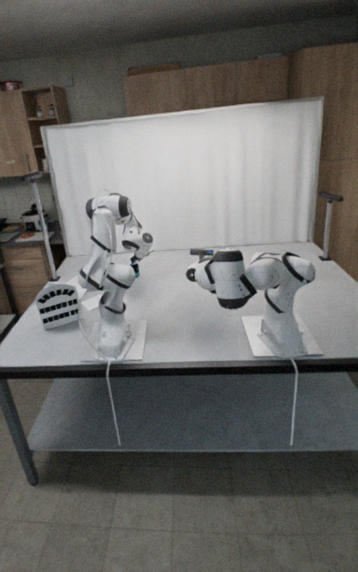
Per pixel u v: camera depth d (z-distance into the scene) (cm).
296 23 257.0
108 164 229.2
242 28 261.4
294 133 212.3
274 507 151.3
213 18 224.9
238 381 196.7
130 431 172.4
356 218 248.5
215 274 112.0
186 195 232.6
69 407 191.2
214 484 164.3
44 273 294.2
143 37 256.9
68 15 187.9
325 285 178.1
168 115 211.9
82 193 238.7
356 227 250.9
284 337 130.5
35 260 290.3
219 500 157.0
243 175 224.2
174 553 138.5
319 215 250.6
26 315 180.2
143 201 235.9
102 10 185.6
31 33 214.8
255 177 224.5
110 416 182.5
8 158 288.2
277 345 131.8
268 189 226.1
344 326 144.5
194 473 170.5
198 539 142.6
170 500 159.3
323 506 148.9
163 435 168.3
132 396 194.2
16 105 271.5
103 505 160.1
